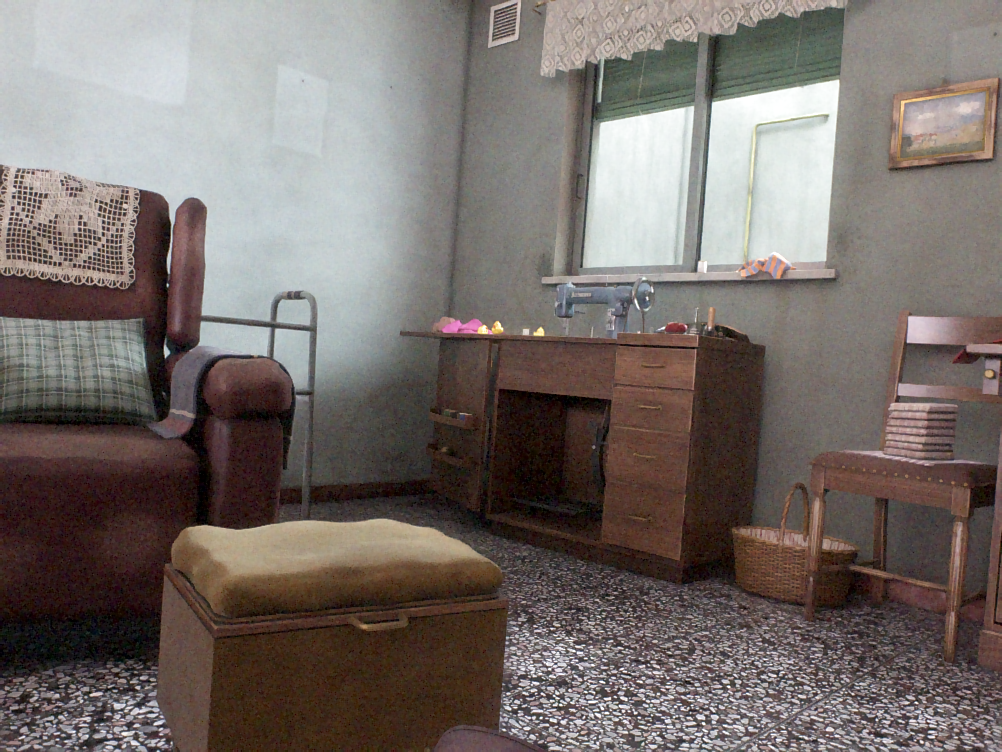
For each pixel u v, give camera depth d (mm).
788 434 2858
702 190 3285
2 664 1576
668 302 3213
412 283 3900
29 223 2074
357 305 3684
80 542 1529
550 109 3672
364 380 3738
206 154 3139
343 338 3642
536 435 3325
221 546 1163
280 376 1713
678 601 2409
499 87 3898
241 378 1670
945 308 2528
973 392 2373
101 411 1904
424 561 1172
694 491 2595
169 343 2264
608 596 2407
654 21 3232
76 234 2131
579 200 3662
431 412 3571
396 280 3831
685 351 2575
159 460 1612
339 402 3648
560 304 3223
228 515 1674
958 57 2529
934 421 2163
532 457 3316
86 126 2825
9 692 1456
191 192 3107
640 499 2666
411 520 3333
